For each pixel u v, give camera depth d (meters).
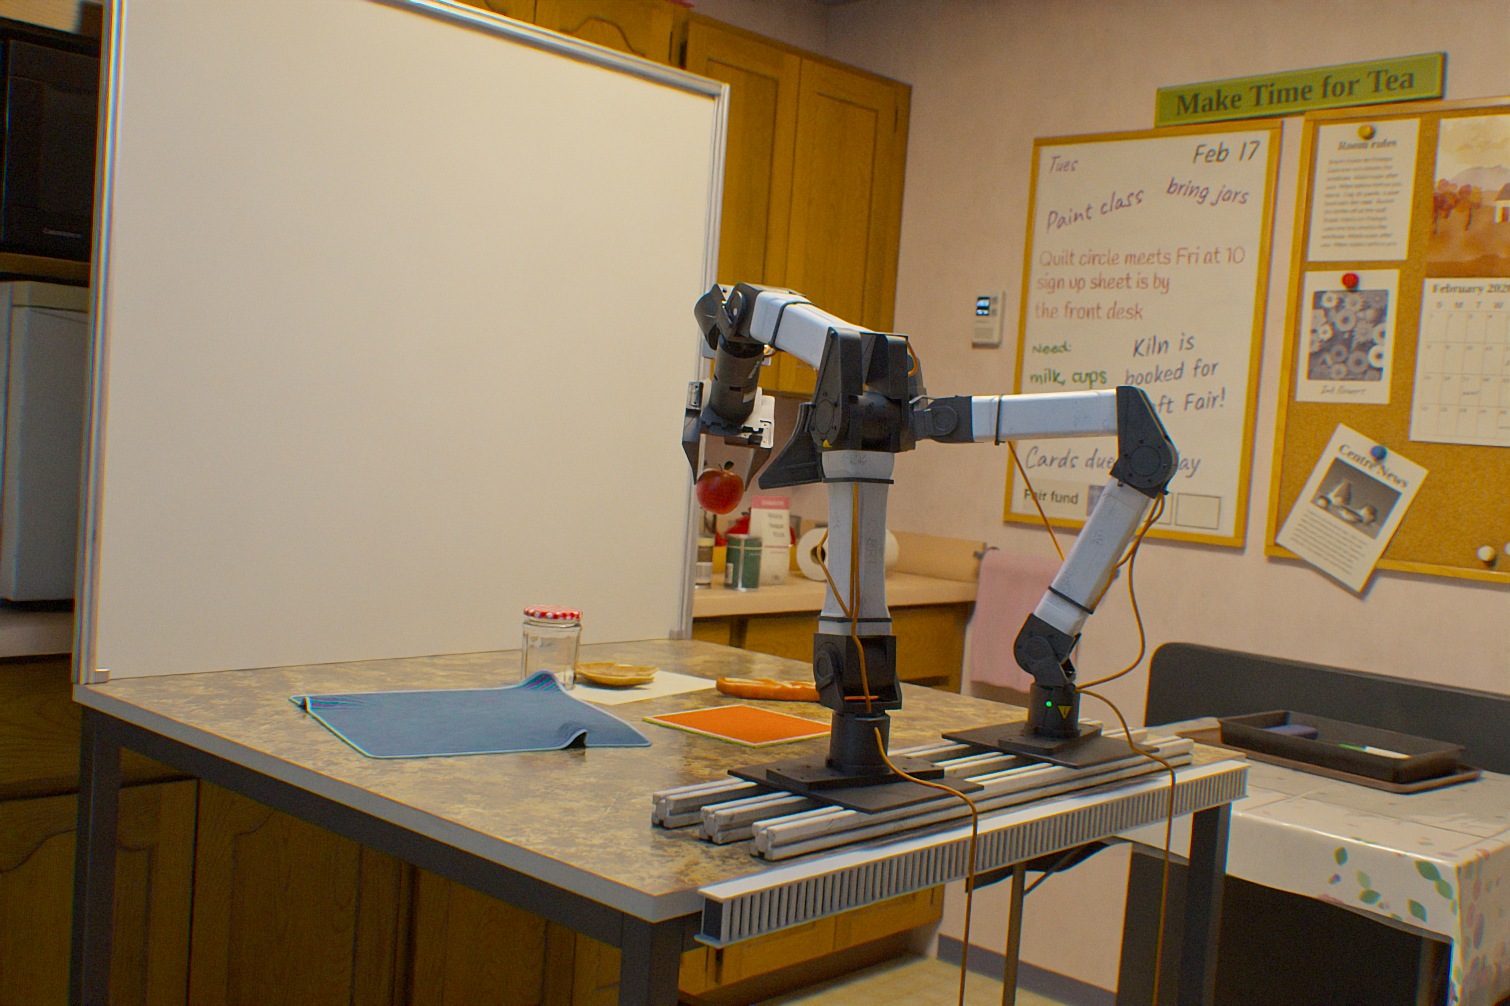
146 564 2.138
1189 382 3.398
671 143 2.783
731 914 1.379
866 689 1.658
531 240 2.573
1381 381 3.119
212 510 2.202
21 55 2.230
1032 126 3.689
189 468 2.171
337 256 2.311
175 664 2.182
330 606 2.357
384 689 2.190
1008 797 1.767
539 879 1.462
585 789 1.702
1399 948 3.013
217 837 2.376
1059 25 3.641
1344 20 3.191
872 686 1.686
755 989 3.460
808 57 3.634
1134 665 1.894
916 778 1.697
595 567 2.743
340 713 1.995
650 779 1.770
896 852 1.552
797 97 3.589
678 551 2.890
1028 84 3.697
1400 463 3.092
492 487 2.561
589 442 2.706
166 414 2.139
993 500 3.755
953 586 3.670
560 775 1.758
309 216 2.271
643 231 2.753
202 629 2.207
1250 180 3.307
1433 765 2.673
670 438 2.848
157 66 2.086
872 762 1.664
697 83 2.789
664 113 2.764
